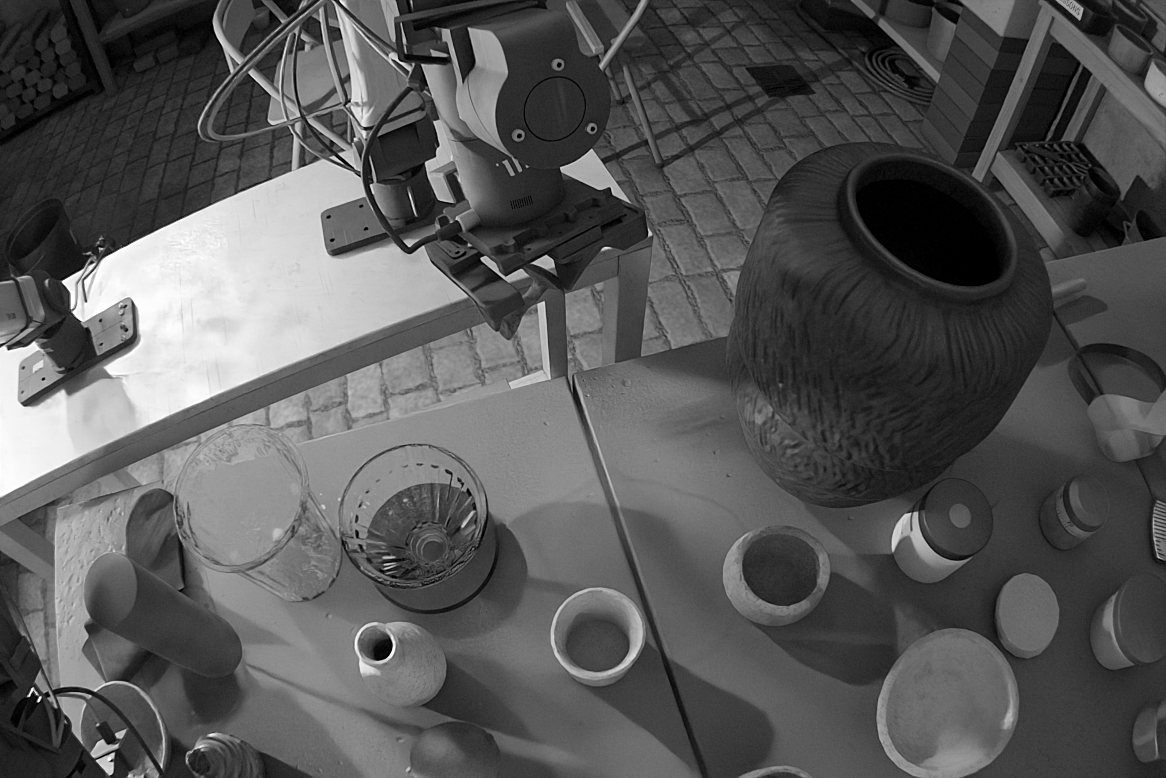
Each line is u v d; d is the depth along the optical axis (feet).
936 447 1.366
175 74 8.235
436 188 1.580
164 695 1.658
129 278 2.400
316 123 5.079
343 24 1.750
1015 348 1.212
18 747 0.837
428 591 1.826
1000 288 1.207
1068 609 1.835
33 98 7.522
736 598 1.754
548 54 0.925
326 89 5.215
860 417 1.345
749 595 1.722
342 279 2.374
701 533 1.993
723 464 2.105
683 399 2.217
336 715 1.688
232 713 1.658
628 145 7.010
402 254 2.432
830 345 1.281
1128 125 5.603
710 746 1.681
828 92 7.725
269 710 1.676
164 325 2.274
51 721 0.973
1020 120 6.632
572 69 0.956
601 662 1.777
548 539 1.977
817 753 1.661
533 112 0.964
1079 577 1.889
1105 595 1.849
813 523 2.009
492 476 2.073
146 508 1.958
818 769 1.637
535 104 0.959
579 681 1.749
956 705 1.666
